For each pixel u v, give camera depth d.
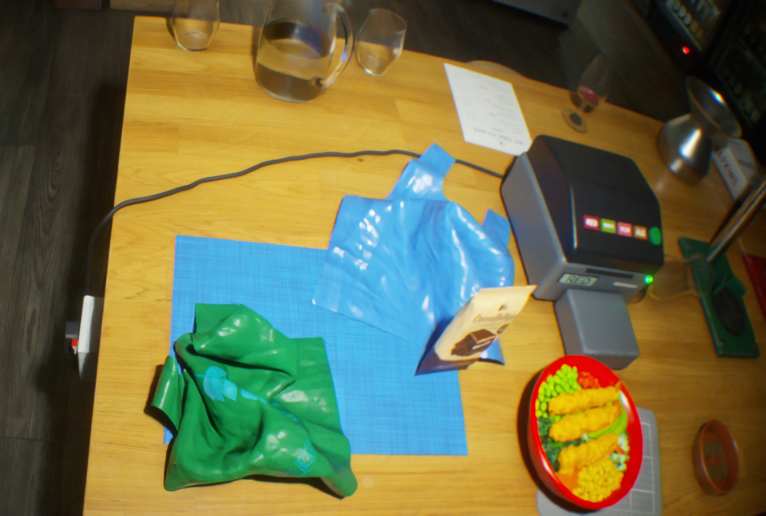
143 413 0.693
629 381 0.709
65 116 2.293
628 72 2.799
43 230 2.019
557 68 2.693
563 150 0.720
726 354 0.715
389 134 0.934
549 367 0.653
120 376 0.715
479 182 0.890
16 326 1.840
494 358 0.697
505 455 0.662
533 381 0.713
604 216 0.673
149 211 0.837
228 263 0.795
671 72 2.913
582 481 0.592
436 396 0.702
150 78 0.979
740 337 0.729
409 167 0.865
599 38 2.962
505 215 0.858
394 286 0.774
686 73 2.888
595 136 0.982
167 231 0.821
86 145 2.216
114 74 2.425
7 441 1.660
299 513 0.635
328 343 0.738
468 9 2.899
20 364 1.778
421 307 0.760
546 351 0.736
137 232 0.819
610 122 1.013
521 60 2.686
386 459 0.664
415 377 0.715
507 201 0.843
